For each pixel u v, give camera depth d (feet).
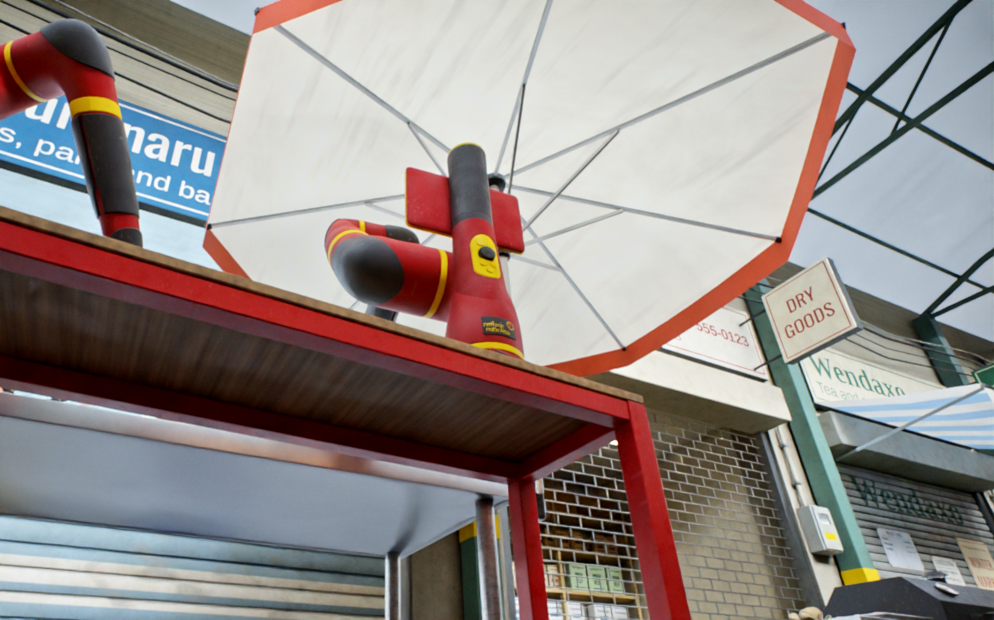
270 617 8.196
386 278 3.547
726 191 6.991
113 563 7.665
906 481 16.978
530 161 7.305
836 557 13.669
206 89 10.669
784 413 14.342
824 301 13.803
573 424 3.227
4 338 2.479
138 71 11.207
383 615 8.904
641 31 5.395
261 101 5.809
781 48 5.483
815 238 18.520
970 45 14.907
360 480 3.726
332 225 4.568
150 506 4.159
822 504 14.153
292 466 3.519
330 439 3.156
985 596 8.158
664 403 13.509
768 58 5.565
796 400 15.200
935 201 18.346
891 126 16.332
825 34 5.268
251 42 5.273
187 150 10.489
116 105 3.741
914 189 17.926
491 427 3.254
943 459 16.650
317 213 7.484
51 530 7.529
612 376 12.439
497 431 3.299
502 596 9.054
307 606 8.477
